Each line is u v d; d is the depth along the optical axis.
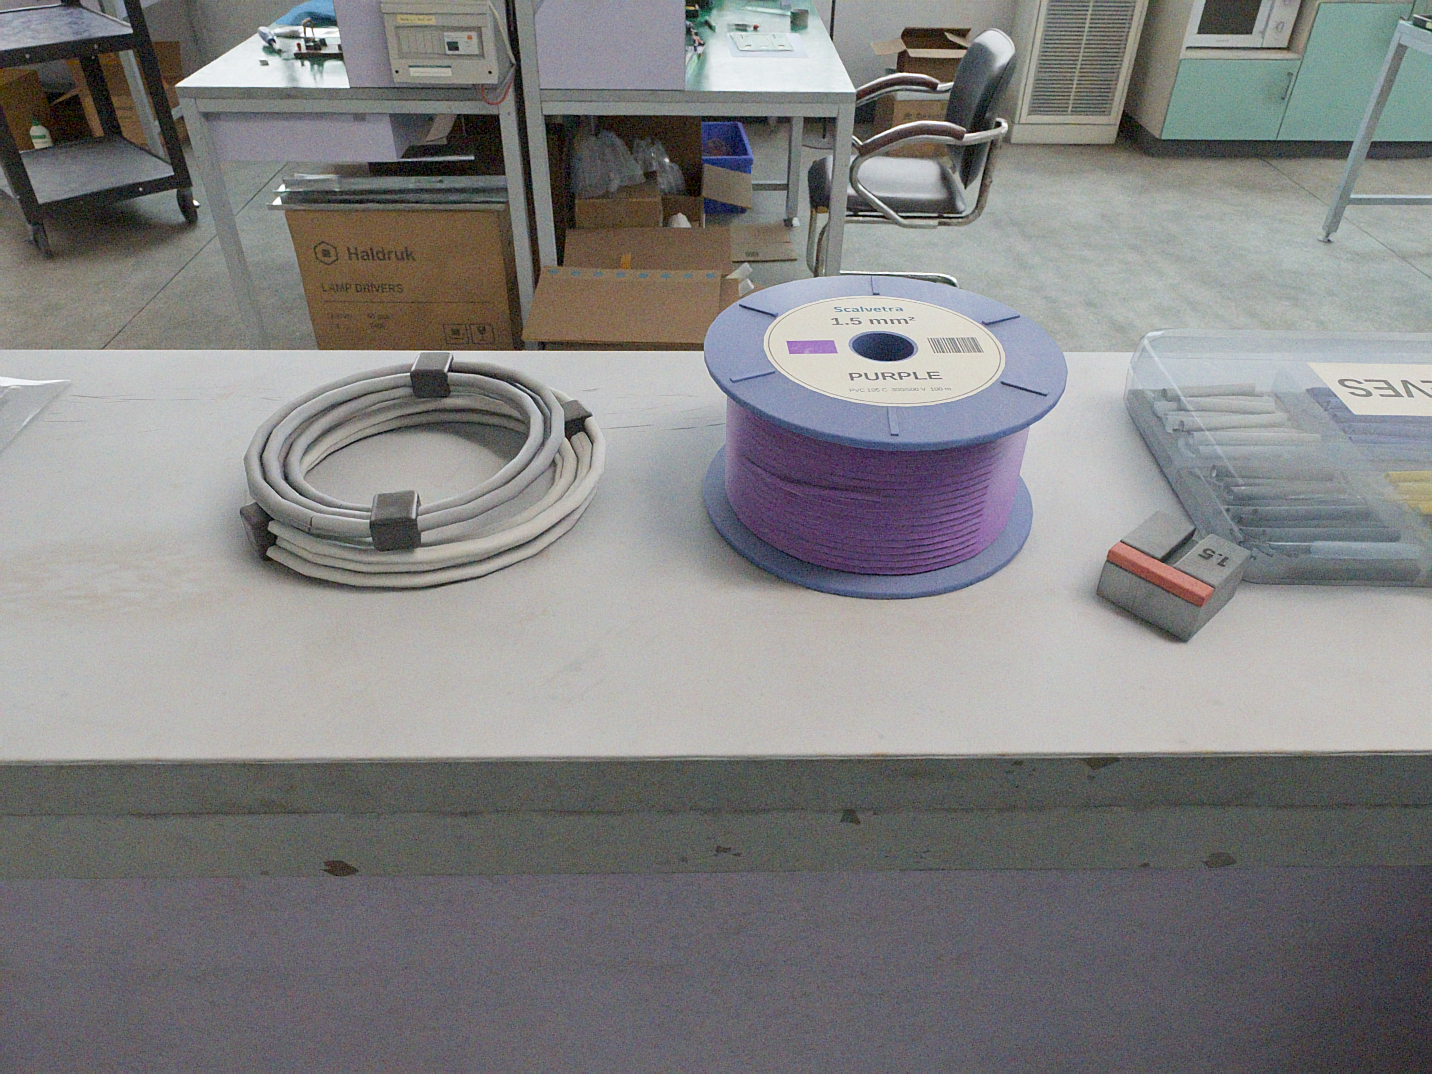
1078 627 0.404
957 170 3.324
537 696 0.371
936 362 0.419
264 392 0.543
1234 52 4.484
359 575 0.411
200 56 4.883
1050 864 0.393
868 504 0.401
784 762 0.353
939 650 0.393
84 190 3.641
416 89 2.490
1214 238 3.943
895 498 0.399
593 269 2.542
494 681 0.376
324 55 2.721
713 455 0.500
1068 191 4.352
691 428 0.520
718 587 0.421
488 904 0.447
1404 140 4.676
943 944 0.473
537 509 0.441
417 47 2.374
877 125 4.903
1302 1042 0.536
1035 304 3.444
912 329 0.443
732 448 0.440
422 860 0.383
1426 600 0.420
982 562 0.430
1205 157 4.752
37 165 3.848
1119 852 0.389
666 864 0.388
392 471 0.485
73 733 0.354
